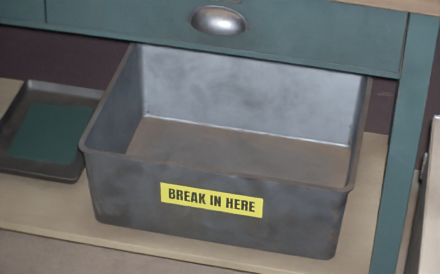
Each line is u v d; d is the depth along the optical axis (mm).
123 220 2119
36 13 1773
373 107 2474
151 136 2366
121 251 2398
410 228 2517
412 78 1725
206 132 2389
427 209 1452
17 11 1777
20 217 2140
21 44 2536
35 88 2482
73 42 2506
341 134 2363
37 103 2443
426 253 1383
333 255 2092
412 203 2589
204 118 2401
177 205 2062
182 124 2407
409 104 1758
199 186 2018
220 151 2339
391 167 1845
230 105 2370
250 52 1755
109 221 2128
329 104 2325
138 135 2367
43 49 2534
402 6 1602
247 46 1743
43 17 1776
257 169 2298
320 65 1747
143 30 1758
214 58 2308
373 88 2441
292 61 1752
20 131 2356
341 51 1718
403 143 1809
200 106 2384
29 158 2284
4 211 2151
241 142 2369
